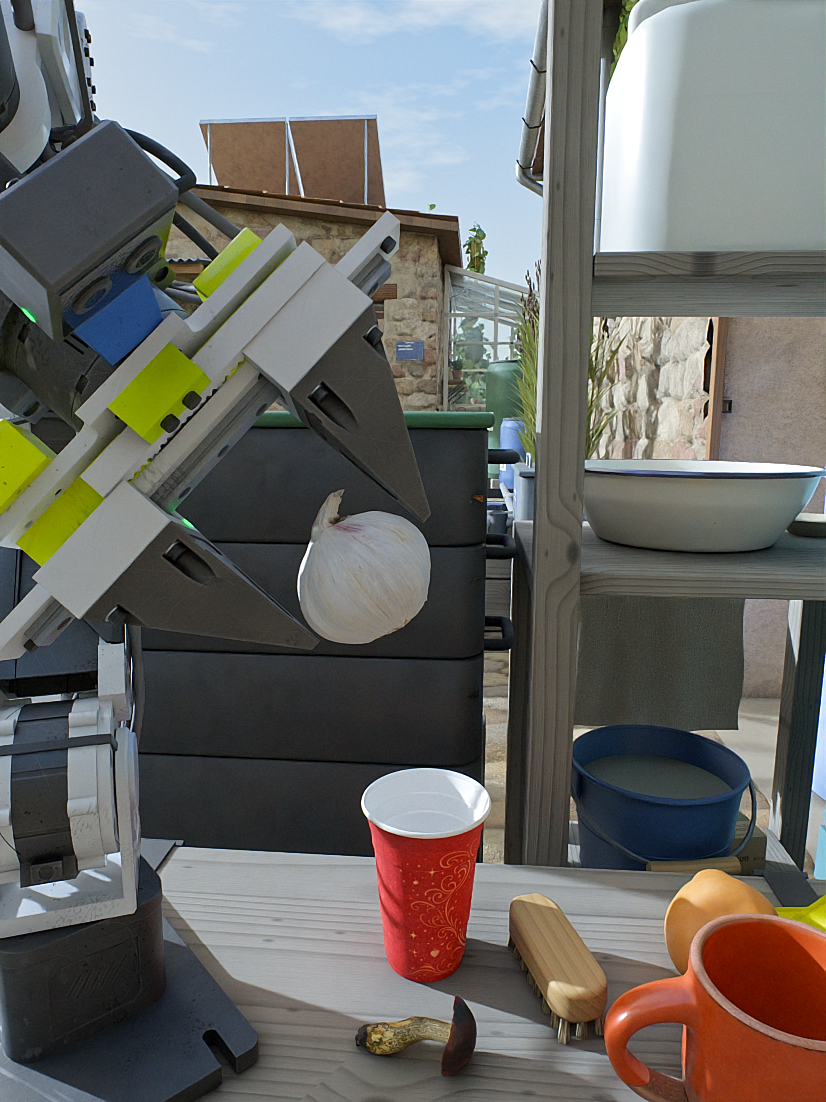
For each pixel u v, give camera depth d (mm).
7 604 392
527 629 1041
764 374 2127
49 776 350
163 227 190
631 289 655
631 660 1096
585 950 424
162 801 708
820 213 597
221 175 8741
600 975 405
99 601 231
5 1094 351
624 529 808
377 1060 388
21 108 217
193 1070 366
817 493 2170
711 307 748
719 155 596
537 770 673
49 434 443
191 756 701
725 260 590
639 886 538
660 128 606
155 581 236
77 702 385
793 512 777
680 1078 377
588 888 535
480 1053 393
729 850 839
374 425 251
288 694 680
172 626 240
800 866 1066
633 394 3310
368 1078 377
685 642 1080
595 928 492
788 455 2159
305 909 510
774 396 2135
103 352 218
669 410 2703
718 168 598
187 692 688
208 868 556
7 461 228
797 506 772
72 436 448
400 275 6844
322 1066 384
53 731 362
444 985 441
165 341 227
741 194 599
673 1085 356
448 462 634
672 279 609
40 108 219
